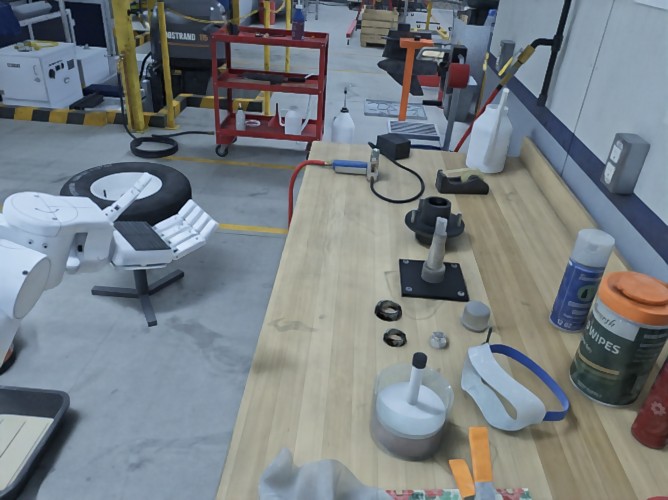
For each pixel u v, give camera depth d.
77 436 1.837
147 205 2.078
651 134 1.109
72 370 2.100
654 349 0.817
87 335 2.280
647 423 0.801
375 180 1.619
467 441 0.803
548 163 1.628
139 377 2.091
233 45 7.940
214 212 3.322
